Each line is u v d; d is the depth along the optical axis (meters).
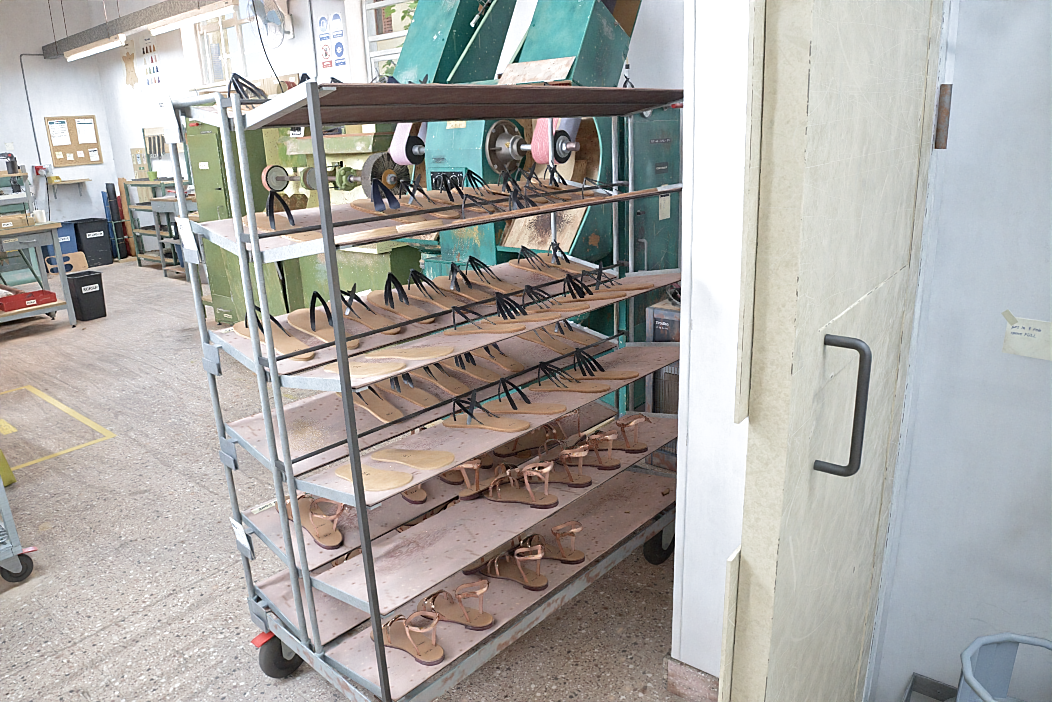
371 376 1.312
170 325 5.609
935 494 1.233
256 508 1.797
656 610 2.075
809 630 0.878
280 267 4.955
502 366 2.129
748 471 0.705
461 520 1.770
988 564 1.203
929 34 0.920
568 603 2.126
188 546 2.499
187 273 7.356
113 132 8.881
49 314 5.978
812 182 0.619
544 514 1.721
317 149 1.120
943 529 1.238
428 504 1.881
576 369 2.096
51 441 3.449
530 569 1.895
